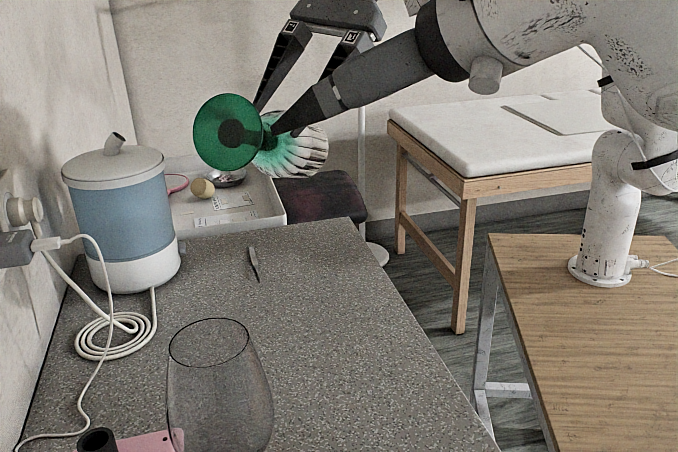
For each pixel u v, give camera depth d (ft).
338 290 2.823
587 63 8.264
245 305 2.725
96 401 2.171
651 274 3.883
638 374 3.005
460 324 6.435
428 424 2.030
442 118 6.847
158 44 6.607
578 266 3.901
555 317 3.471
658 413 2.758
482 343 4.862
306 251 3.186
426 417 2.060
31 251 1.930
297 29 2.251
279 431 2.017
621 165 3.371
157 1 6.406
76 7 4.313
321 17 2.200
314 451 1.934
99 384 2.255
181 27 6.592
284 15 6.839
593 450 2.569
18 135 2.505
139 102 6.835
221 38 6.763
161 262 2.836
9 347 2.056
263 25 6.825
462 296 6.254
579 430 2.675
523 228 8.843
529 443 5.090
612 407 2.800
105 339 2.514
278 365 2.332
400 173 7.584
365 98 1.222
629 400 2.840
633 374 3.006
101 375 2.303
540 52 1.039
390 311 2.653
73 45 3.993
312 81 7.290
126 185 2.563
